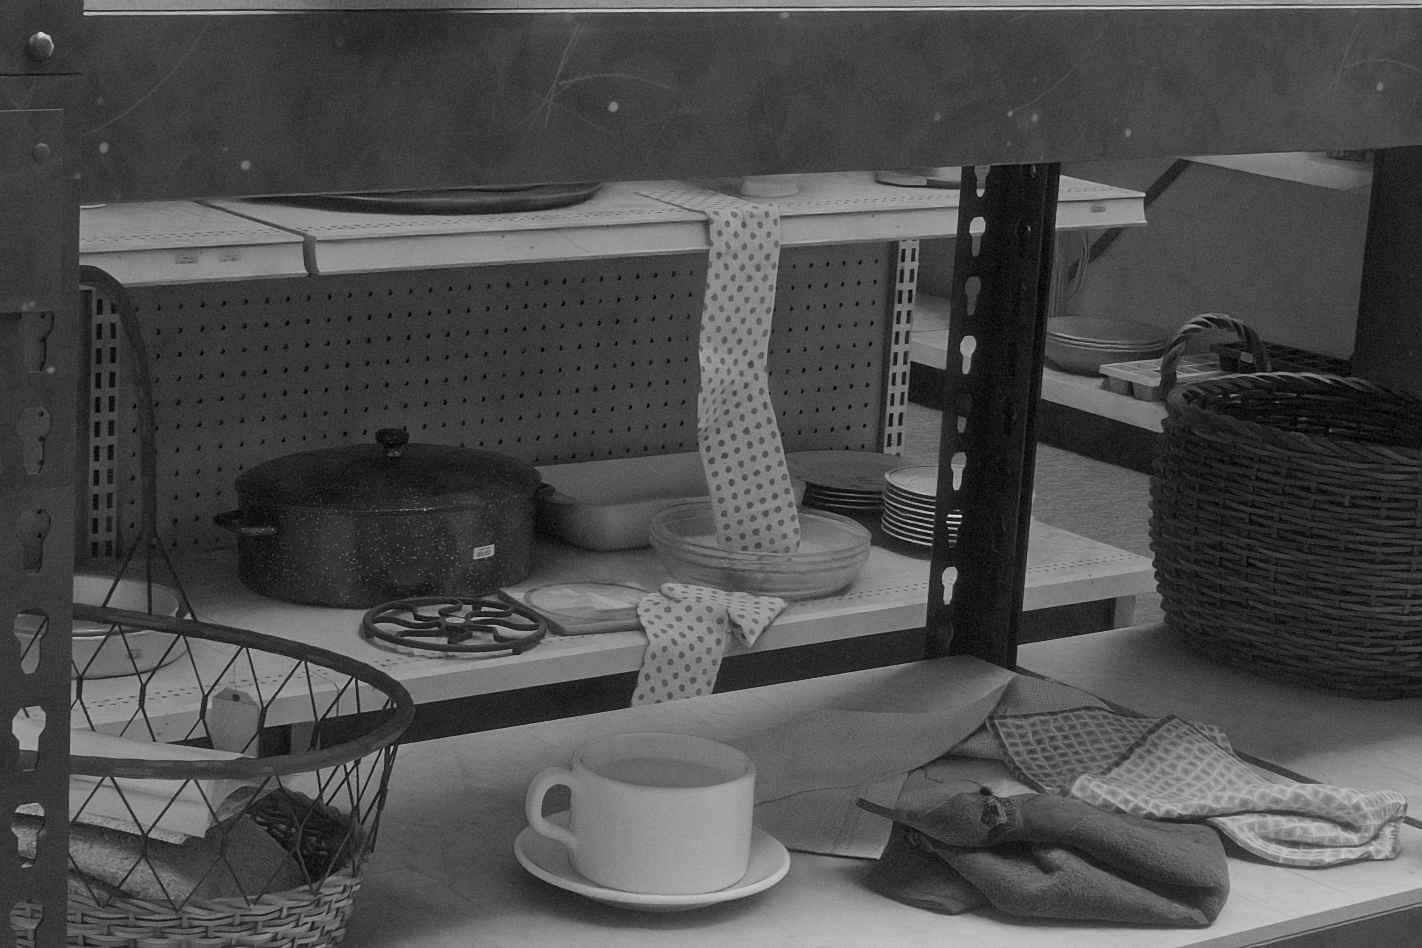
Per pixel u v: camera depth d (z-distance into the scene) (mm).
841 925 1661
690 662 3288
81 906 1472
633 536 3596
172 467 3454
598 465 3769
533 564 3519
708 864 1661
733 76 1371
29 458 3351
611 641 3248
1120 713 1931
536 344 3702
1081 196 3598
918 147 1441
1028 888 1672
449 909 1650
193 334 3434
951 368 2102
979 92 1456
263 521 3300
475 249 3130
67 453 1220
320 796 1480
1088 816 1696
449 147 1294
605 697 3326
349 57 1258
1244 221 5075
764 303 3347
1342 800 1804
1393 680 2104
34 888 1252
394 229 3089
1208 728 1939
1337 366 4822
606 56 1330
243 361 3478
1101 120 1504
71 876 1522
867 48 1411
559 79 1319
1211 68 1540
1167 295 5221
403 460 3387
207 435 3471
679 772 1713
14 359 1198
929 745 1893
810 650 3481
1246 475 2298
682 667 3284
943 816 1680
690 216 3282
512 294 3668
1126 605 3748
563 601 3338
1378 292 4205
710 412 3333
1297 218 4988
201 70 1221
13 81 1174
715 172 1376
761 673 3446
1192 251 5168
